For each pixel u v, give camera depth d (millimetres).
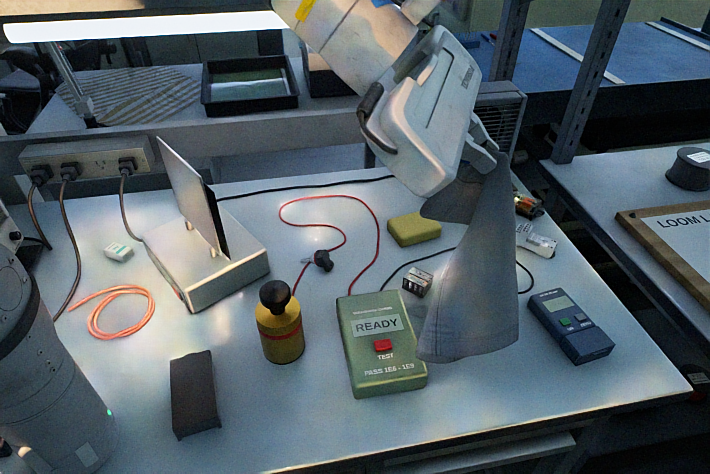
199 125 892
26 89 2233
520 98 818
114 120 1248
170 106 1316
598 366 661
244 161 2786
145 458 560
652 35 1607
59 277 795
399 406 613
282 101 1284
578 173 1053
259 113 1285
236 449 569
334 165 2754
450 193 468
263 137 934
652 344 691
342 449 569
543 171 1083
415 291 761
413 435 583
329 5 348
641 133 1436
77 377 495
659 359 671
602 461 1430
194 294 705
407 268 814
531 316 732
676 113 1463
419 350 533
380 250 850
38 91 2218
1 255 390
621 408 624
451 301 490
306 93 1390
